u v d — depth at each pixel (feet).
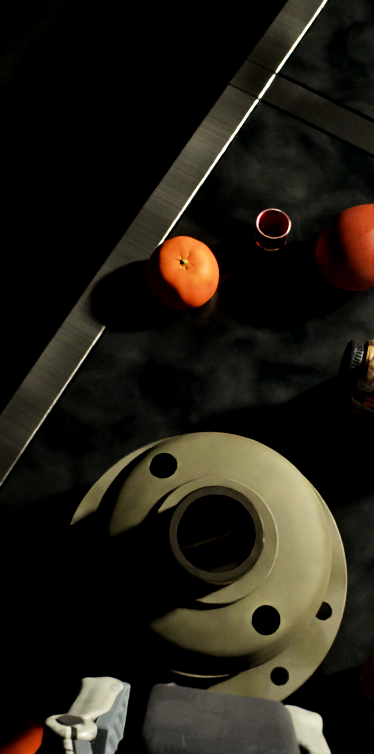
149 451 1.526
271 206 2.294
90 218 5.296
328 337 2.177
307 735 0.689
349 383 1.948
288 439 2.089
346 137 2.372
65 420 2.089
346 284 2.104
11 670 1.898
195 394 2.119
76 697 0.714
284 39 2.476
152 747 0.374
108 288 2.204
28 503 2.021
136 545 1.434
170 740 0.377
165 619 1.402
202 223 2.272
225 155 2.341
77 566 1.833
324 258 2.095
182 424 2.094
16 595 1.952
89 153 5.446
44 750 0.628
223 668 1.435
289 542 1.442
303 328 2.183
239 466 1.483
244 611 1.403
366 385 1.916
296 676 1.771
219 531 1.733
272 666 1.777
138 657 1.776
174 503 1.445
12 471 2.061
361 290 2.141
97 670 1.765
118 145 5.471
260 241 2.170
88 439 2.075
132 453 1.916
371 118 2.396
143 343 2.159
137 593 1.414
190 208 2.285
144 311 2.186
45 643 1.919
